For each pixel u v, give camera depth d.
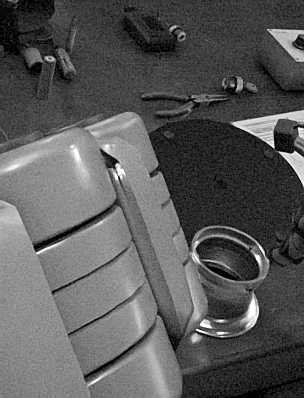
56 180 0.222
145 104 1.195
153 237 0.271
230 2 1.588
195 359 0.825
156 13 1.455
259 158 1.081
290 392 0.990
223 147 1.077
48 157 0.221
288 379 0.988
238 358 0.846
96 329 0.224
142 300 0.243
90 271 0.225
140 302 0.241
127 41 1.338
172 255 0.287
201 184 1.017
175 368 0.252
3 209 0.208
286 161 1.092
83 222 0.228
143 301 0.243
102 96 1.179
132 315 0.235
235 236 0.895
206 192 1.010
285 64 1.331
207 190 1.012
